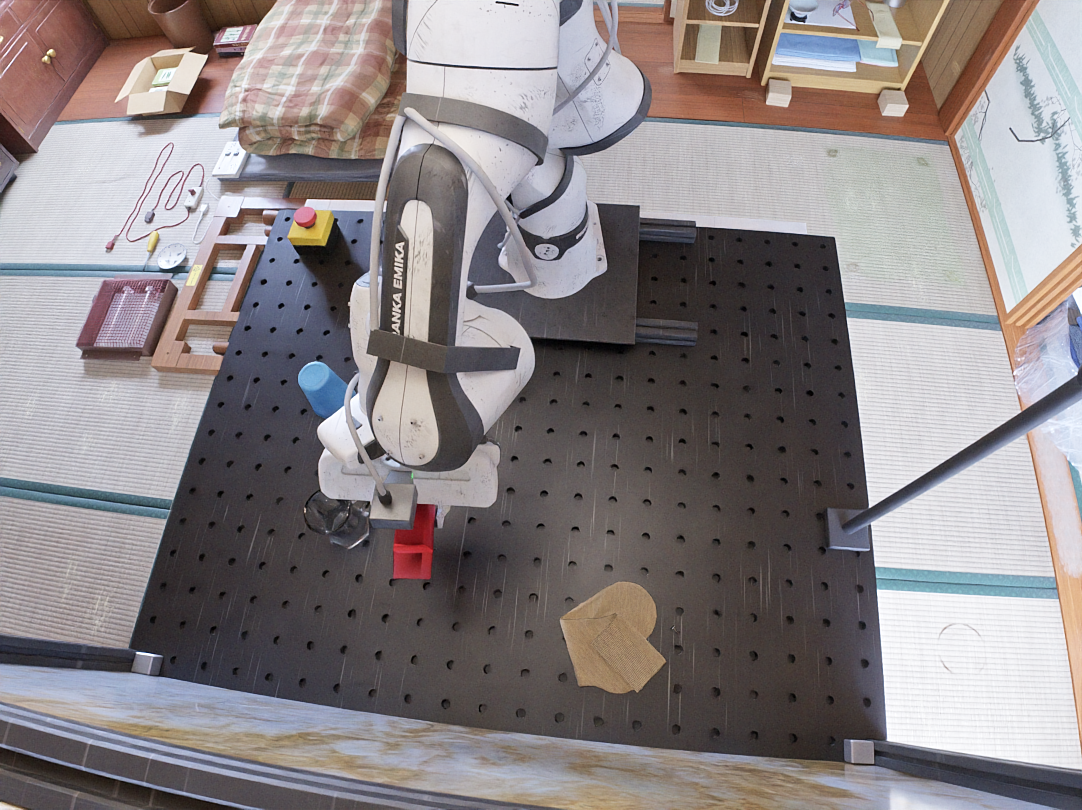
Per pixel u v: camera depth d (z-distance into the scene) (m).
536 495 0.926
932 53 2.434
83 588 1.723
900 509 1.714
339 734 0.556
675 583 0.862
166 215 2.338
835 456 0.928
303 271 1.127
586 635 0.831
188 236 2.282
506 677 0.820
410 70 0.415
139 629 0.865
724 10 2.336
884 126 2.360
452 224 0.409
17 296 2.216
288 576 0.891
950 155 2.284
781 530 0.886
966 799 0.471
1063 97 1.663
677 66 2.501
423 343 0.441
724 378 0.993
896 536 1.683
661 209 2.214
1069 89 1.634
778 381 0.986
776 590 0.850
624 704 0.799
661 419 0.968
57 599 1.712
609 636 0.830
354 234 1.158
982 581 1.615
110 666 0.775
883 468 1.768
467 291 0.562
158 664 0.834
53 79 2.593
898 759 0.685
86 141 2.578
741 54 2.474
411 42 0.402
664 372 1.003
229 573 0.896
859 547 0.857
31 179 2.501
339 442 0.592
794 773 0.610
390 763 0.440
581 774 0.496
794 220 2.169
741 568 0.866
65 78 2.664
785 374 0.991
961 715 1.477
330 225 1.121
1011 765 0.483
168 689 0.689
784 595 0.847
